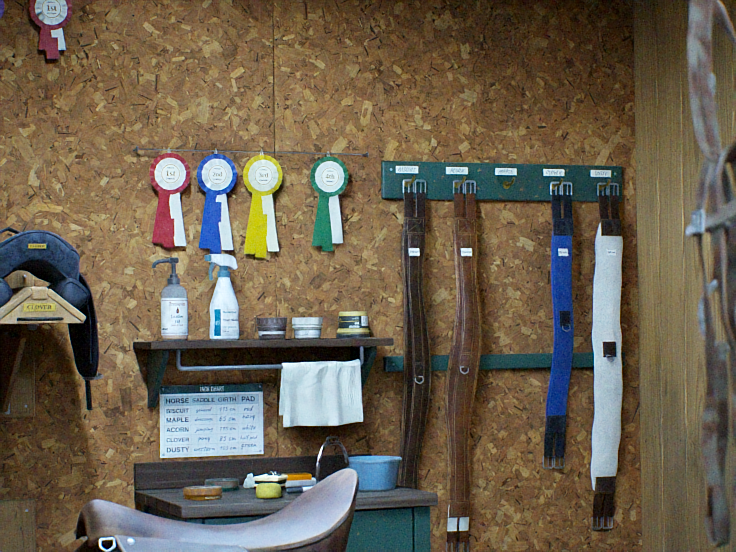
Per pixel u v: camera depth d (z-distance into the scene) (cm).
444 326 534.2
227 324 497.1
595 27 554.9
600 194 551.8
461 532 533.2
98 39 499.0
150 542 284.5
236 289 511.4
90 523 284.8
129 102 501.7
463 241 530.9
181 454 503.8
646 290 552.4
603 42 555.8
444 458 533.1
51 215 493.1
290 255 517.5
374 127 527.8
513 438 541.3
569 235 542.7
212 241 507.1
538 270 545.8
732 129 507.5
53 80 494.2
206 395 506.8
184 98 507.4
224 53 512.0
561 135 549.8
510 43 544.4
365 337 511.6
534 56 547.2
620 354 547.0
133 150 501.5
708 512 177.8
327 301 521.2
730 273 176.4
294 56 519.5
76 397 494.2
